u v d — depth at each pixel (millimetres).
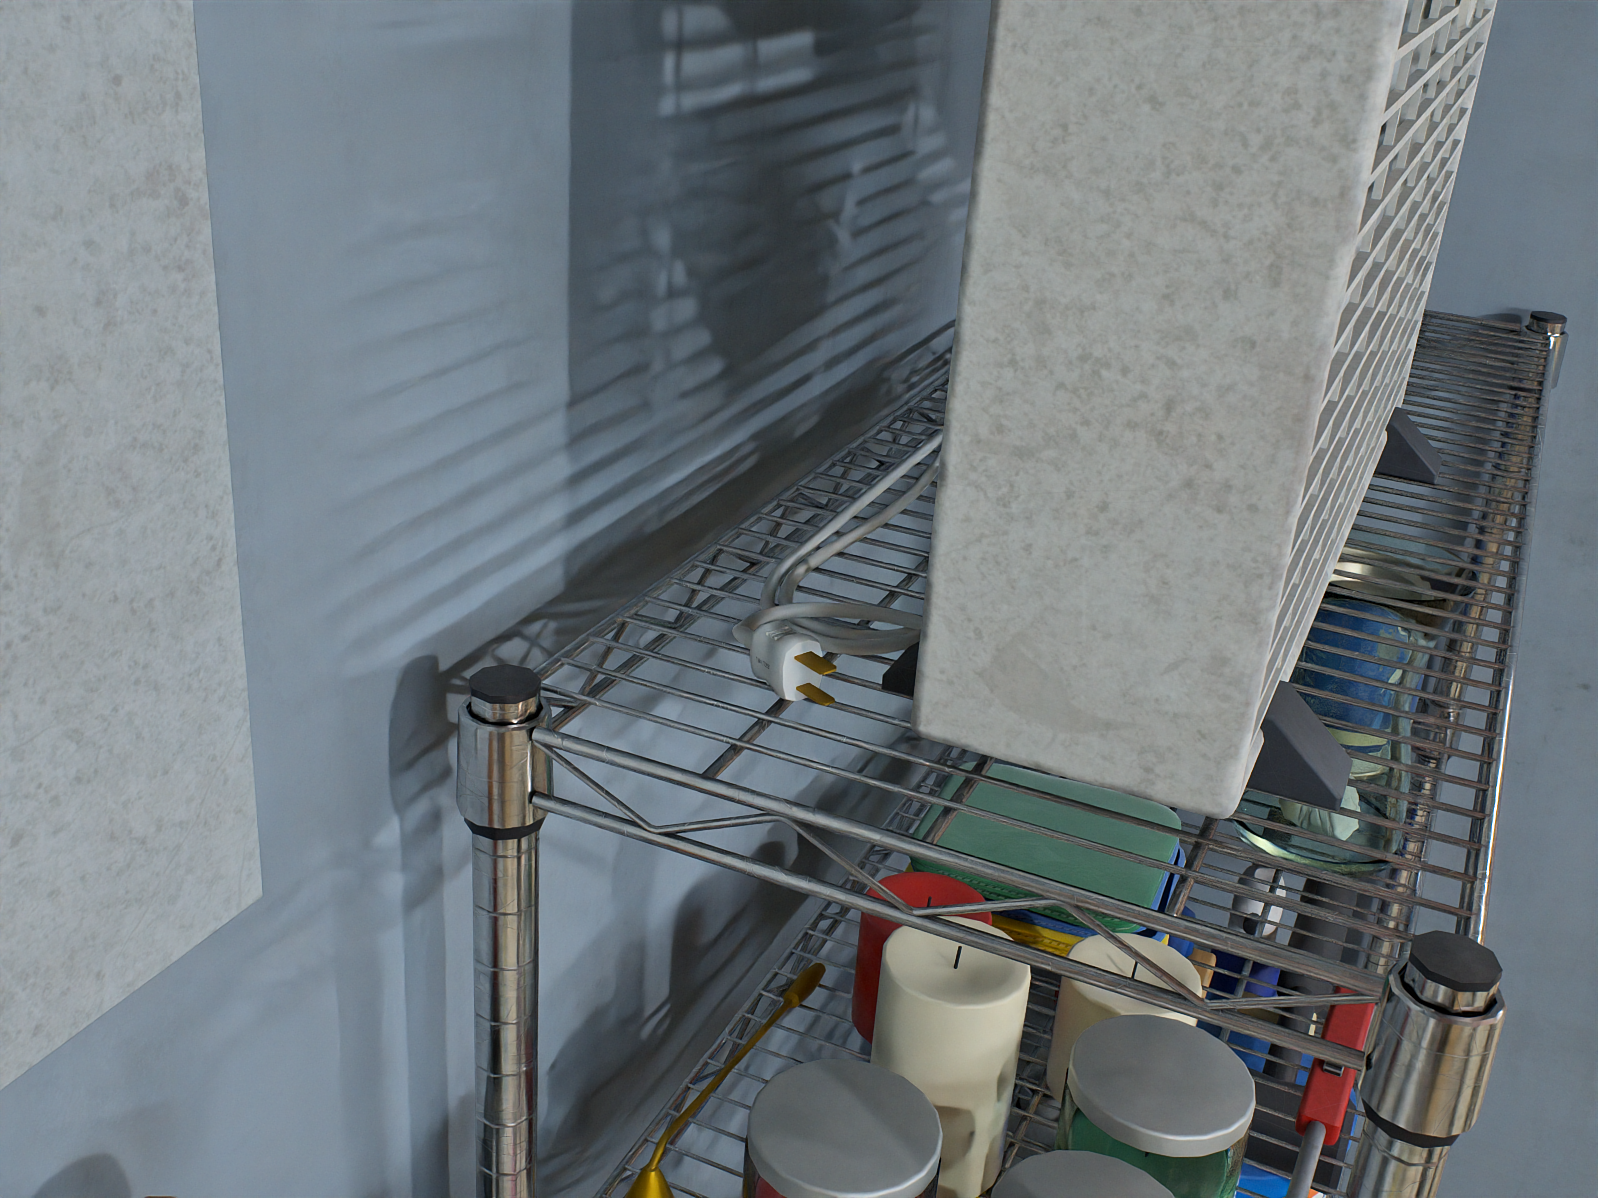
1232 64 448
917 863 1002
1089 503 510
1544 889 1411
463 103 589
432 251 592
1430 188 745
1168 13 450
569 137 658
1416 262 771
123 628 477
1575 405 1266
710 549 743
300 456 551
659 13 700
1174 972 874
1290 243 459
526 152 632
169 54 444
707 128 764
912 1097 730
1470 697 1378
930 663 553
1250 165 456
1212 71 451
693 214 771
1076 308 490
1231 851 548
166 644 495
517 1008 640
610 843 847
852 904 553
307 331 540
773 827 1071
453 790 692
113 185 437
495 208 622
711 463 853
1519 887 1419
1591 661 1328
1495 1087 1495
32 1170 514
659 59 709
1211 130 456
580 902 830
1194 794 530
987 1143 806
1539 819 1391
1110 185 473
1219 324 474
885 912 549
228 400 514
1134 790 539
